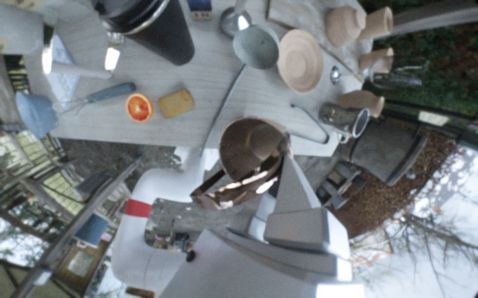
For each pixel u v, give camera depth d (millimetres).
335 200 1644
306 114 271
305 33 129
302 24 128
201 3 84
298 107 251
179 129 247
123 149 950
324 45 152
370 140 503
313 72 188
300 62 185
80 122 157
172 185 198
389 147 347
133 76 156
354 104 192
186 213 1847
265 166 56
